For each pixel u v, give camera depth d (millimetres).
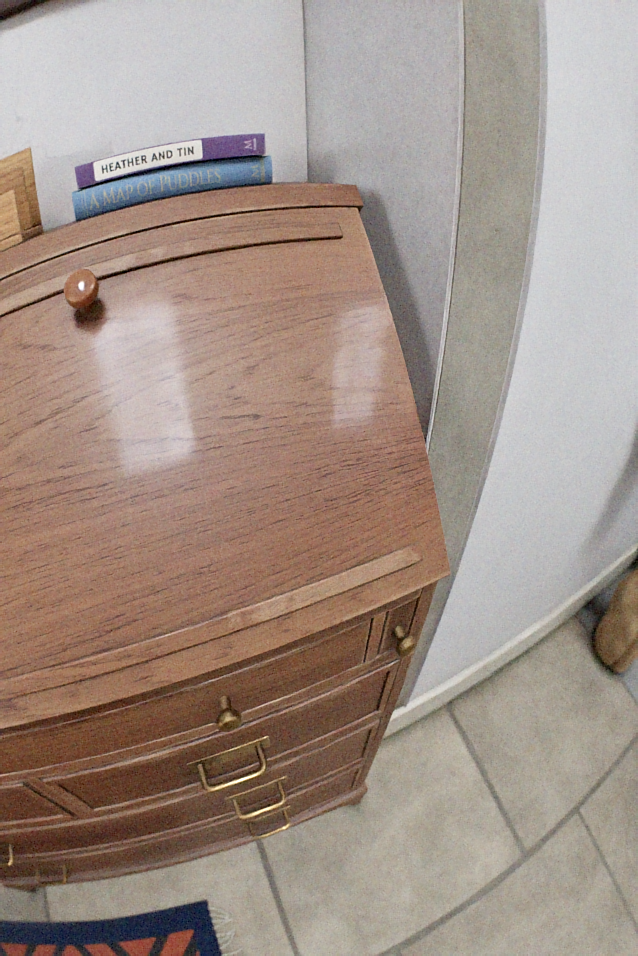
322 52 360
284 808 654
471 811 808
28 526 251
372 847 781
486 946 567
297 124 463
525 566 748
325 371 310
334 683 397
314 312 309
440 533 331
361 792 773
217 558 285
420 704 917
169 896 701
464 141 244
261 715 383
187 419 283
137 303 275
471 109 226
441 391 394
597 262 363
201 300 287
